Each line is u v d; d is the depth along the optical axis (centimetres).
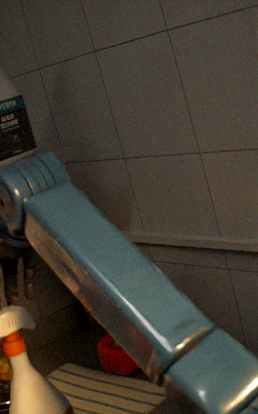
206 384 63.4
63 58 127.3
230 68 96.4
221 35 95.4
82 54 122.3
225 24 94.1
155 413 105.9
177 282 123.7
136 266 73.5
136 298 70.4
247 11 90.2
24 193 79.3
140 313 69.2
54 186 80.8
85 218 77.3
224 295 114.7
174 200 116.4
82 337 145.4
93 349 137.6
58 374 129.1
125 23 110.4
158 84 109.4
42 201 78.1
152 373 69.1
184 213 115.5
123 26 111.0
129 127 119.1
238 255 108.6
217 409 61.9
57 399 92.8
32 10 129.9
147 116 114.3
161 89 109.3
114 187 128.8
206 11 96.0
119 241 75.7
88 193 136.4
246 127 98.0
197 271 118.1
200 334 68.0
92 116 126.5
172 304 70.6
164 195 118.0
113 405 111.6
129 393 114.4
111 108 121.2
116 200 129.7
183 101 106.3
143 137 117.1
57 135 138.1
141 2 105.7
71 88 128.6
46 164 82.1
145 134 116.4
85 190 136.9
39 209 77.3
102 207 134.2
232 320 115.2
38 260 147.4
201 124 105.0
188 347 67.2
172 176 114.7
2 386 105.9
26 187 79.6
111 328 73.3
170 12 101.6
